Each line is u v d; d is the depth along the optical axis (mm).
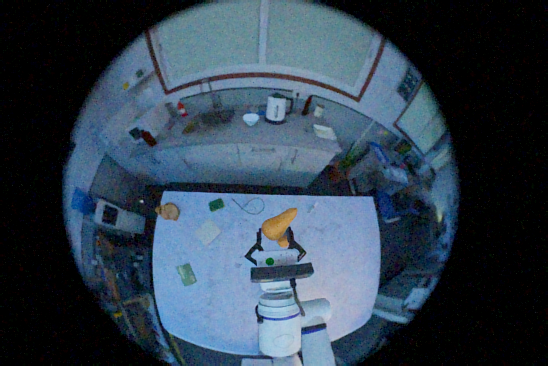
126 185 747
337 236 628
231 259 571
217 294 469
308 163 964
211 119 972
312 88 714
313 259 573
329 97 754
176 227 623
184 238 599
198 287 475
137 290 605
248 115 756
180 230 618
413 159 941
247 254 256
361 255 556
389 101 450
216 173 1199
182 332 253
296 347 72
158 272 468
